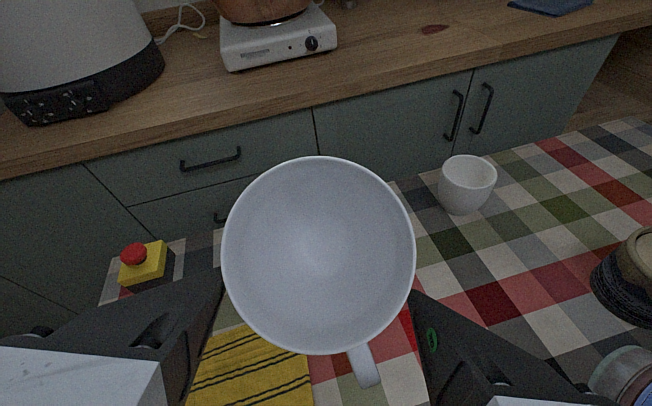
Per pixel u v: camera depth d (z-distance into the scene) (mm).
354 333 122
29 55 529
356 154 772
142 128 560
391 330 432
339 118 679
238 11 639
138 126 566
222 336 453
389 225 153
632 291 375
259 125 641
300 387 389
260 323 120
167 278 515
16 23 496
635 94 1100
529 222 530
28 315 903
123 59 623
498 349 100
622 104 1091
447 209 551
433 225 550
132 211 720
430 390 107
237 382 405
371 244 187
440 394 102
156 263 498
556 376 90
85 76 585
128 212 720
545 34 636
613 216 519
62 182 619
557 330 407
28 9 493
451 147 846
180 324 86
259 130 649
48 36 524
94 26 563
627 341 389
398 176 877
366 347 127
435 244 522
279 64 691
